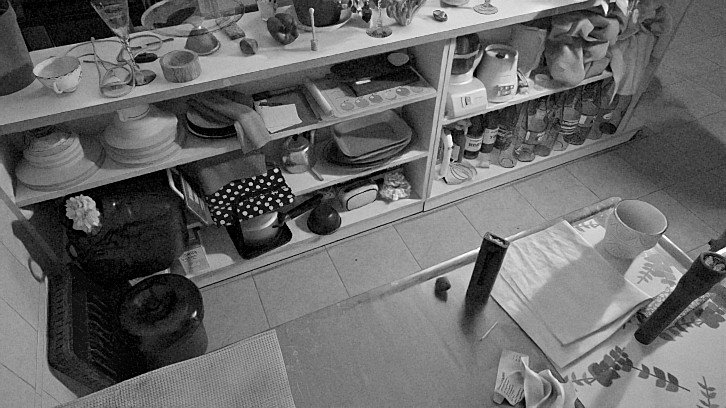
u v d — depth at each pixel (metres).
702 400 0.605
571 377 0.625
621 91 1.950
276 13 1.315
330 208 1.804
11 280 1.076
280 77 1.510
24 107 1.028
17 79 1.058
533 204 2.039
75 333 1.221
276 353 0.641
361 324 0.681
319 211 1.792
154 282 1.413
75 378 1.196
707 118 2.483
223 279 1.750
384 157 1.653
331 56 1.195
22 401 0.959
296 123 1.386
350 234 1.895
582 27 1.684
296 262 1.818
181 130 1.360
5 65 1.021
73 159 1.230
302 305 1.684
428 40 1.285
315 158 1.671
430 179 1.850
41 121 1.011
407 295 0.716
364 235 1.916
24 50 1.060
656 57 1.963
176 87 1.085
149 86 1.088
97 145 1.298
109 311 1.496
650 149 2.302
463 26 1.305
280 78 1.513
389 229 1.937
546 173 2.179
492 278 0.659
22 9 1.548
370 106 1.453
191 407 0.594
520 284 0.723
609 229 0.745
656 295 0.715
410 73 1.560
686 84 2.716
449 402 0.603
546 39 1.817
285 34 1.203
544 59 1.894
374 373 0.630
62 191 1.215
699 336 0.668
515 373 0.618
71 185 1.224
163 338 1.300
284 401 0.596
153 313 1.359
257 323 1.633
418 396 0.609
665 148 2.308
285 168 1.646
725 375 0.628
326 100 1.476
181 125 1.380
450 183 1.980
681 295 0.570
